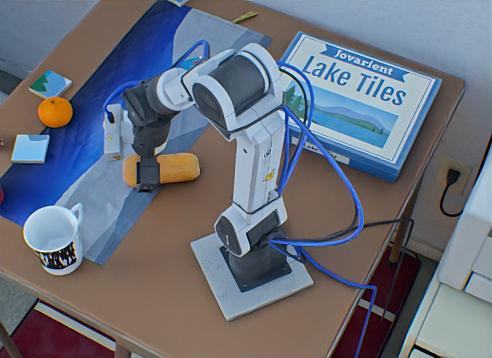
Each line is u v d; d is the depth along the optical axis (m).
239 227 1.107
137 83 1.213
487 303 1.224
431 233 2.020
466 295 1.232
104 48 1.563
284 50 1.558
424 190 1.901
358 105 1.409
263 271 1.233
